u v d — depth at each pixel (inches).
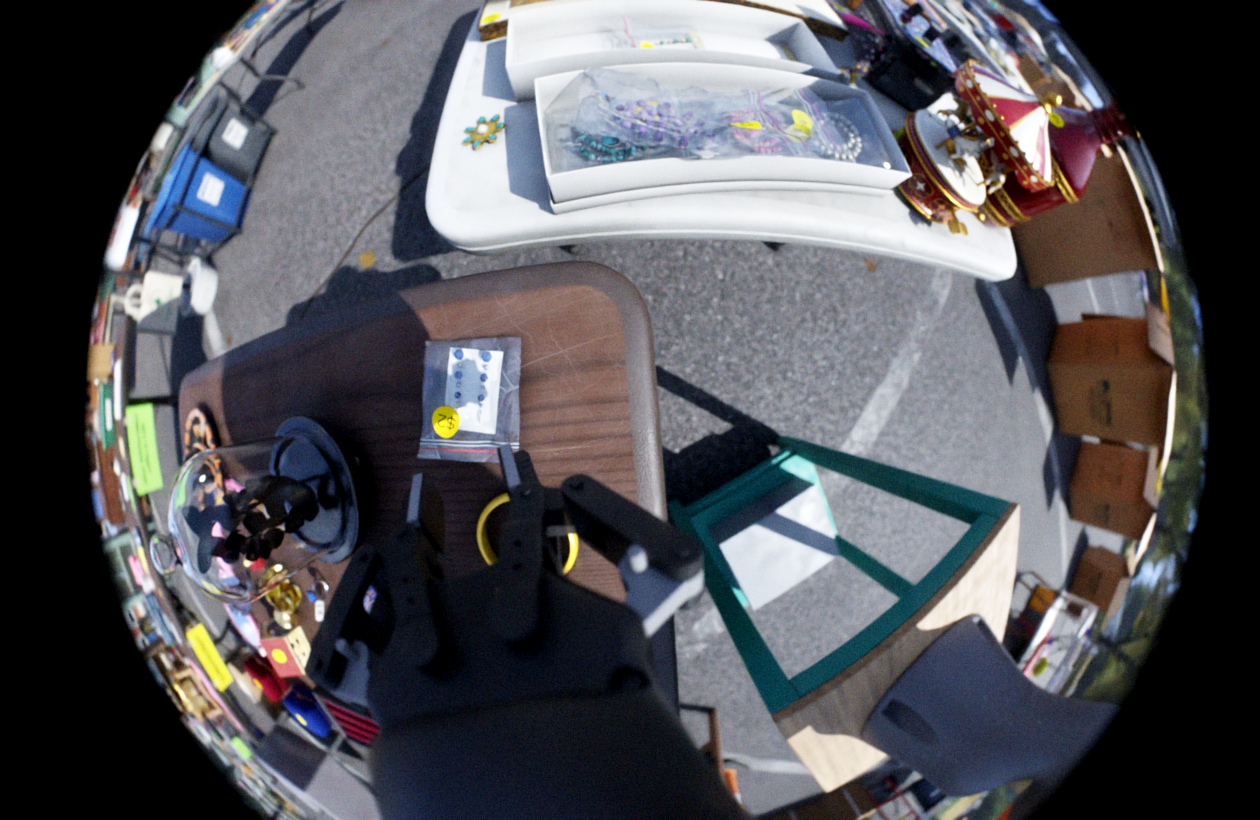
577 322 9.43
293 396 8.45
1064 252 31.50
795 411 40.88
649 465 9.85
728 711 43.33
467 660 2.54
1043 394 48.80
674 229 10.50
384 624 3.40
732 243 38.96
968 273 12.54
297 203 31.27
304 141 29.67
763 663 13.11
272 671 7.60
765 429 40.60
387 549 4.03
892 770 55.59
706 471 40.17
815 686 10.41
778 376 40.40
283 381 8.34
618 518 4.19
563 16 7.29
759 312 39.74
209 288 26.58
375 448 8.98
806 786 49.40
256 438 8.22
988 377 45.11
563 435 9.57
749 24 8.29
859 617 44.53
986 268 11.27
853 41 9.47
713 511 34.41
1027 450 48.53
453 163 8.66
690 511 34.69
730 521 33.54
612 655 2.65
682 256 38.48
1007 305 45.40
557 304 9.35
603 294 9.45
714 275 38.97
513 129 8.78
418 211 34.70
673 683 10.49
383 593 3.72
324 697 7.85
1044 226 34.53
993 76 3.19
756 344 39.91
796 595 42.68
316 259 33.01
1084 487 47.32
